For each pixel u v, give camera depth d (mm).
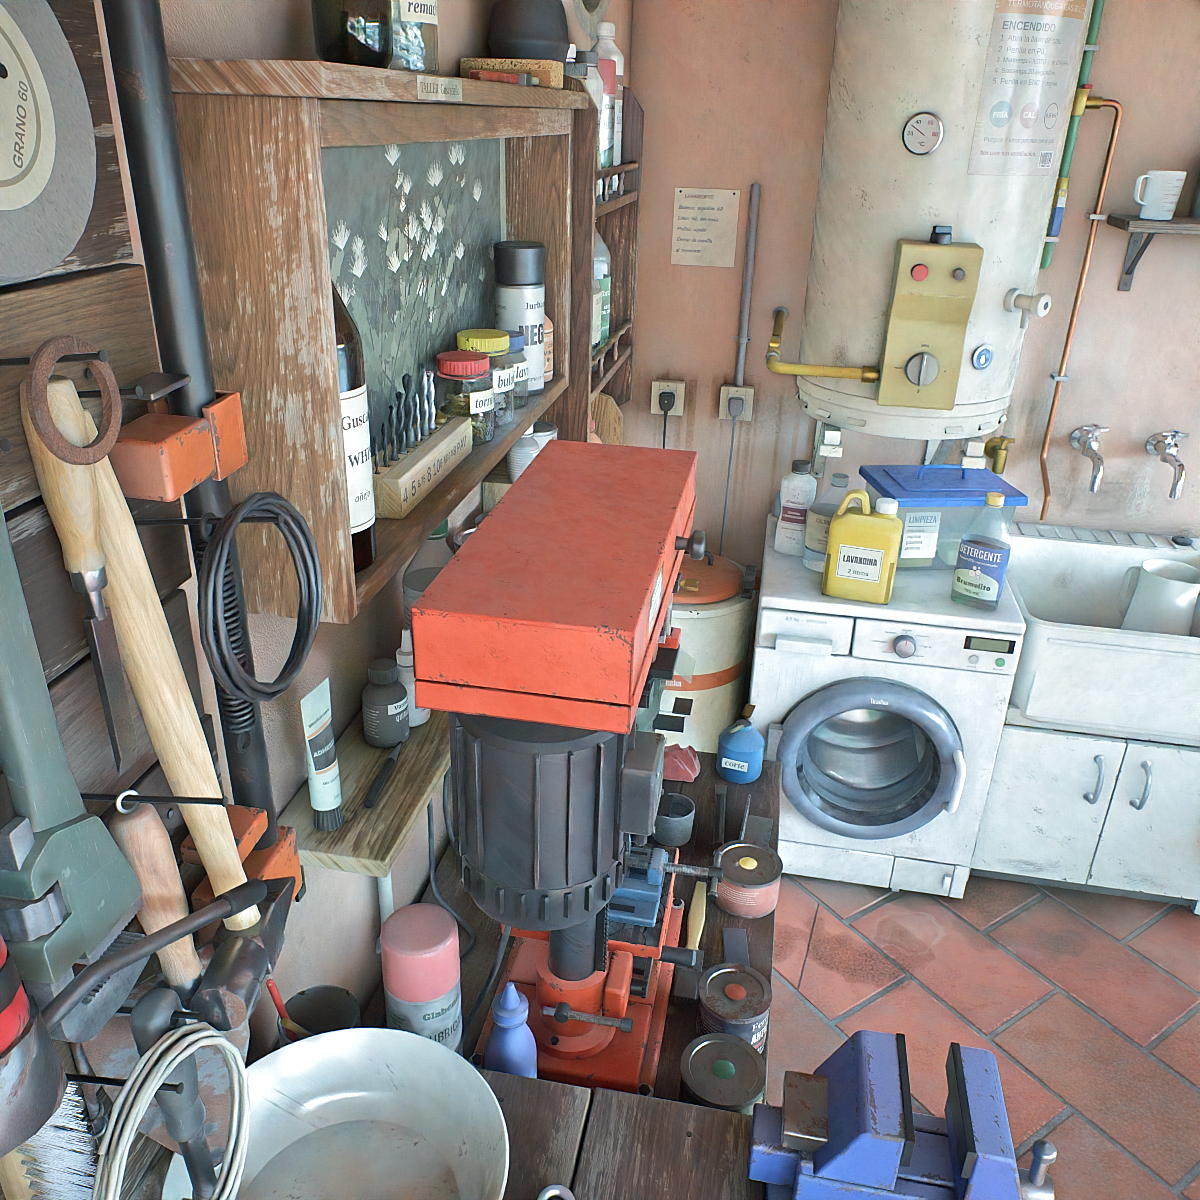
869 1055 817
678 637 1063
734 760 1596
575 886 796
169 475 560
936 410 1924
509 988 981
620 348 1892
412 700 1059
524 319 1332
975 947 2165
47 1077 428
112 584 554
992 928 2222
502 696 719
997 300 1857
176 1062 553
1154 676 2038
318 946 1064
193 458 581
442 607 704
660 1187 855
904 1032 1958
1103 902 2302
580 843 781
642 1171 867
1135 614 2281
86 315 564
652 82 2297
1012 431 2466
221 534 571
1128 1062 1910
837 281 1925
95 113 552
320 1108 814
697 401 2578
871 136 1792
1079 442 2416
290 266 688
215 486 624
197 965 611
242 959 628
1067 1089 1852
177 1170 715
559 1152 881
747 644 2368
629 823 793
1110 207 2232
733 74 2260
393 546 895
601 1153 881
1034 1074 1881
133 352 608
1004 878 2359
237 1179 612
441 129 883
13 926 496
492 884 800
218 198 678
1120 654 2028
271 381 725
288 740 943
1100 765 2122
